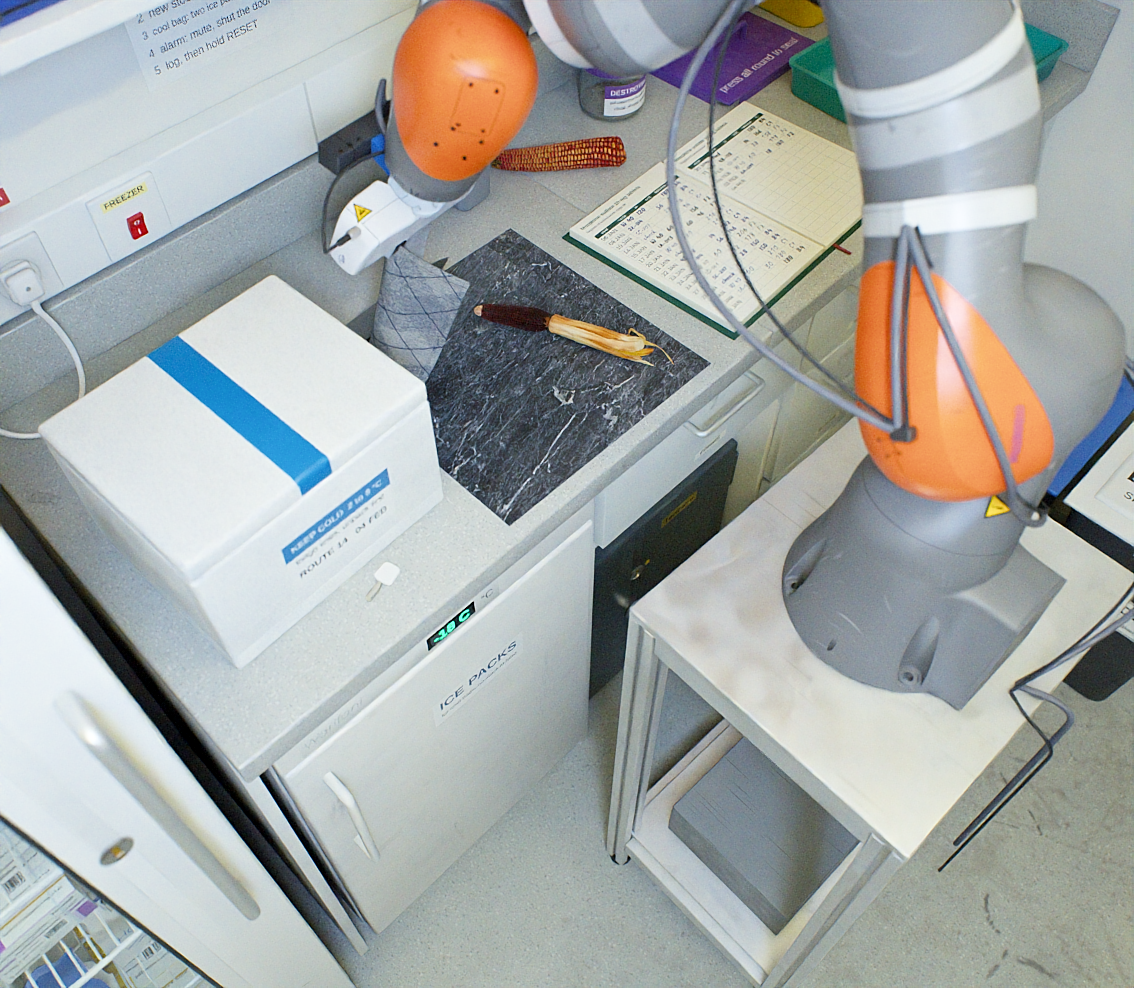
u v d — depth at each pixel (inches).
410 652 46.65
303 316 43.19
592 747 78.33
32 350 49.86
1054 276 32.69
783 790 66.03
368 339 53.21
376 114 41.55
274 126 51.29
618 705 80.31
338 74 52.24
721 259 55.54
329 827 51.35
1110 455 69.97
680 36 31.97
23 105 43.71
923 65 28.28
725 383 52.45
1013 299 30.37
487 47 34.16
